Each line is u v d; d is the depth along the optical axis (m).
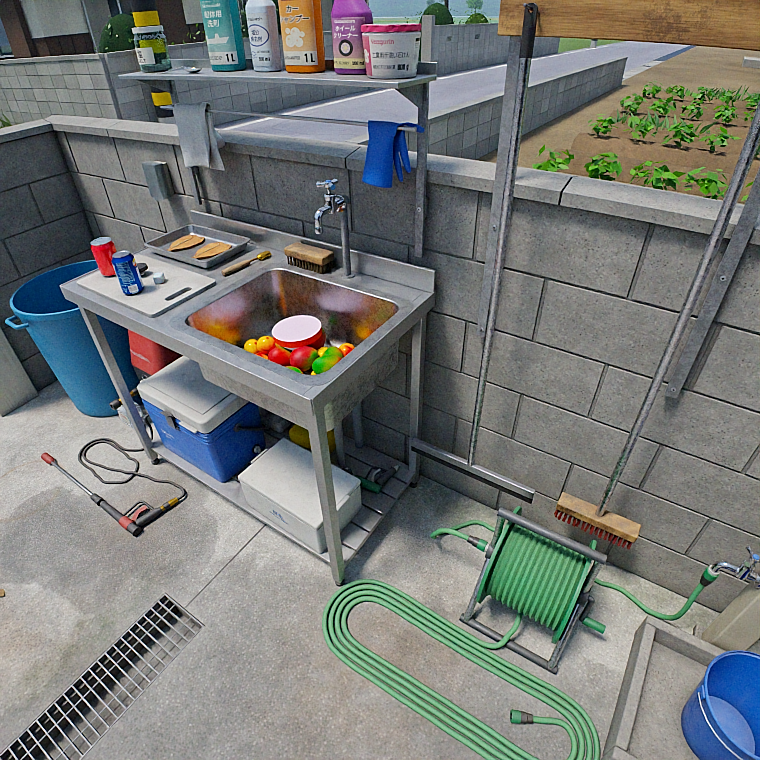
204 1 1.169
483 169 1.160
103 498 1.867
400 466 1.847
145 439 1.912
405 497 1.853
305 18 1.059
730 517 1.253
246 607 1.517
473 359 1.464
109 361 1.665
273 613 1.501
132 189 1.985
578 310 1.190
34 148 2.029
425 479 1.920
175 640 1.547
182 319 1.290
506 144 1.049
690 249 0.974
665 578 1.498
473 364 1.474
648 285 1.062
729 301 0.983
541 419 1.439
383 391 1.781
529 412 1.451
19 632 1.443
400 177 1.197
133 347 2.009
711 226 0.918
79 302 1.449
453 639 1.413
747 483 1.175
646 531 1.442
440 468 1.838
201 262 1.504
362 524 1.644
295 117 1.249
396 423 1.841
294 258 1.521
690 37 0.759
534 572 1.258
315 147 1.387
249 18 1.138
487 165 1.172
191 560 1.652
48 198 2.151
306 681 1.341
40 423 2.219
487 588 1.326
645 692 1.247
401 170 1.188
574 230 1.090
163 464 2.007
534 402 1.420
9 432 2.172
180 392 1.707
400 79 0.986
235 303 1.444
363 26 0.949
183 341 1.208
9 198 2.014
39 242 2.184
